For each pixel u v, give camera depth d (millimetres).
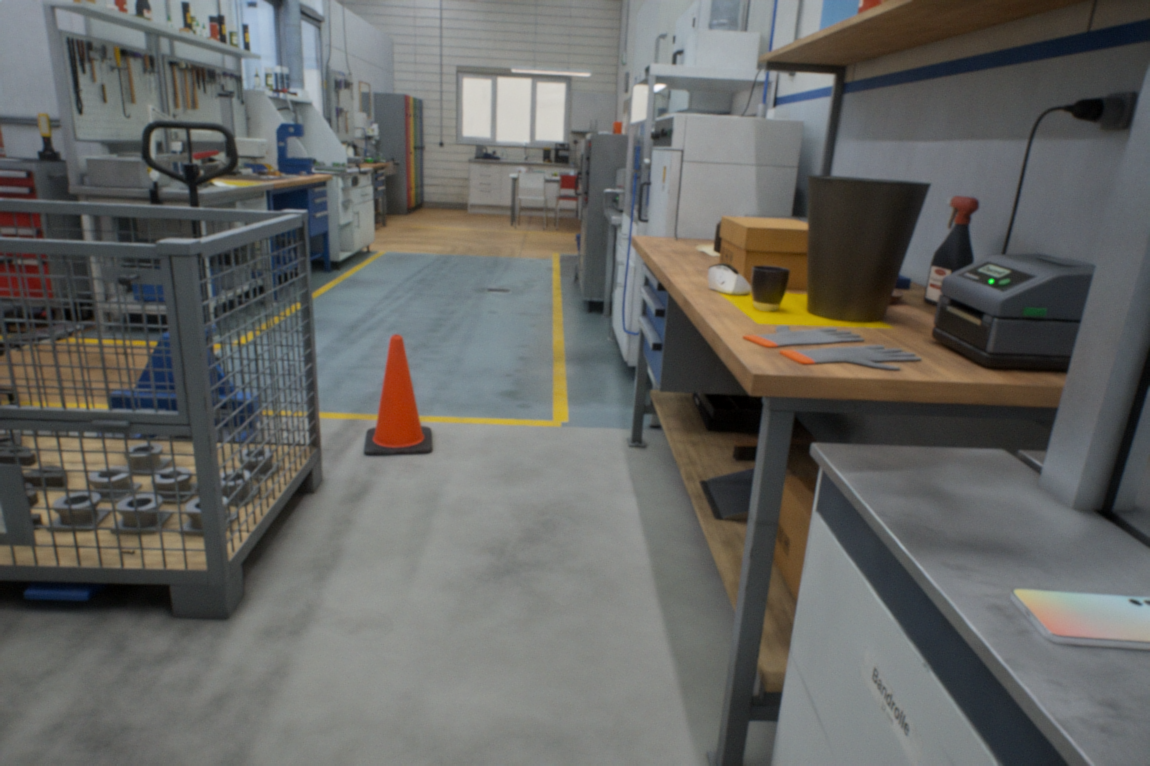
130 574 1868
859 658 965
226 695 1661
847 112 2741
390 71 12588
